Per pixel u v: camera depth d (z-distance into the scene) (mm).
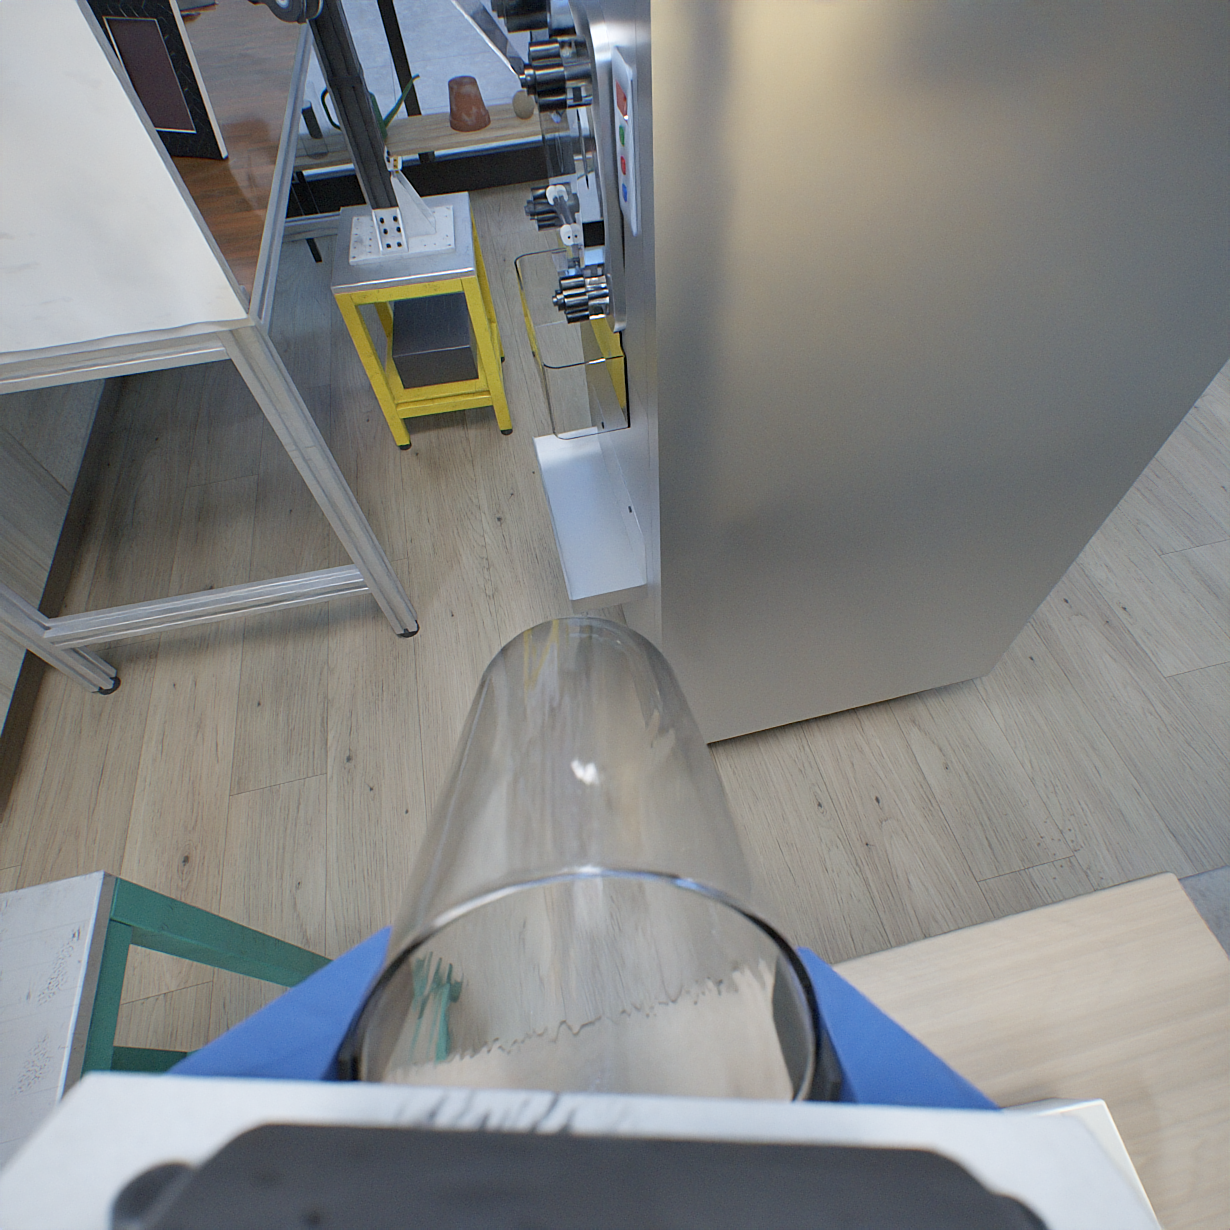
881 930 1207
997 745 1385
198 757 1440
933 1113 73
